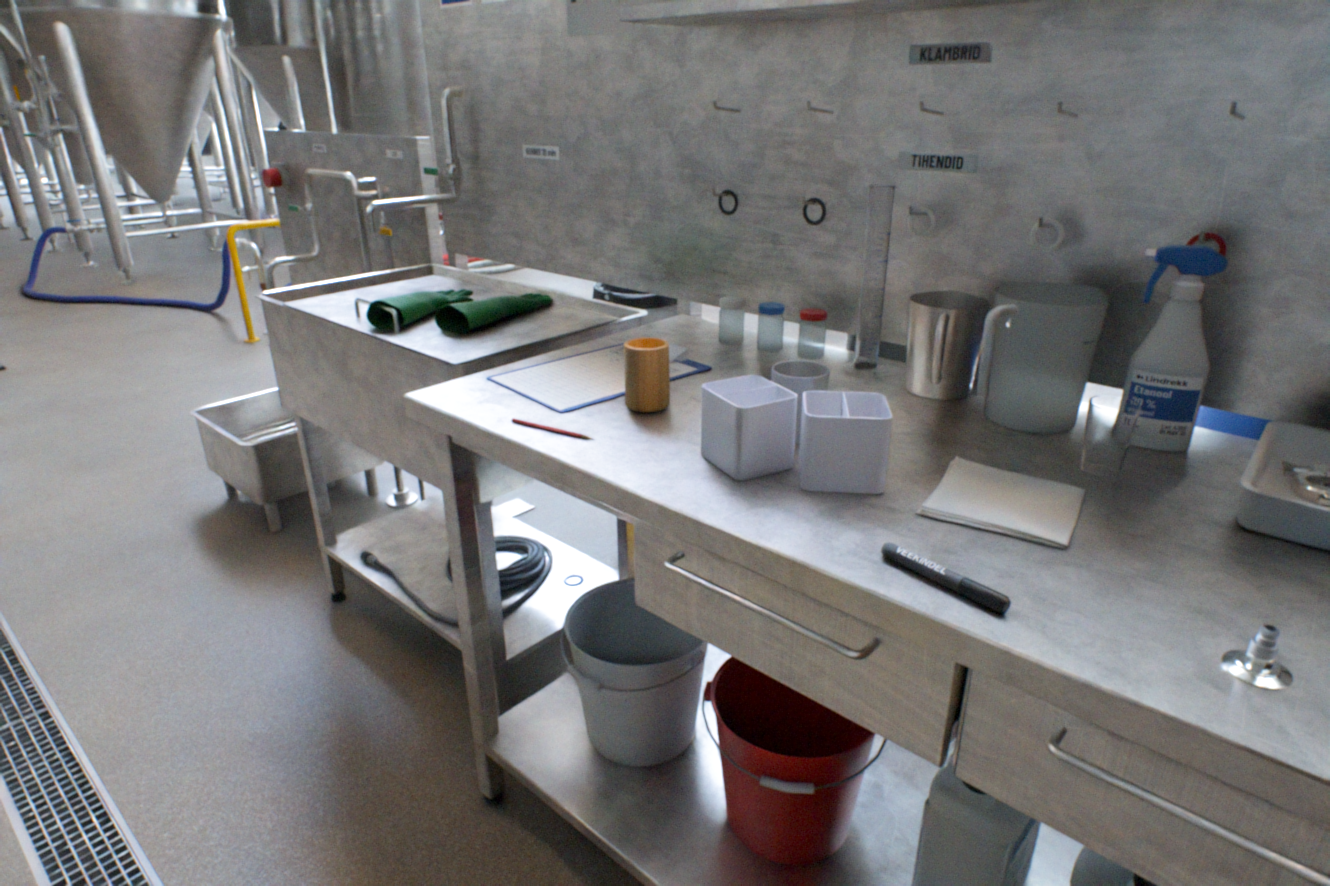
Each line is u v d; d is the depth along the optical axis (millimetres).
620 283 1982
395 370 1668
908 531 922
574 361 1499
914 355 1309
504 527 2385
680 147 1737
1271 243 1106
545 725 1653
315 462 2207
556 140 1986
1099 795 739
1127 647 728
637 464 1092
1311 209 1068
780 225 1625
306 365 1960
